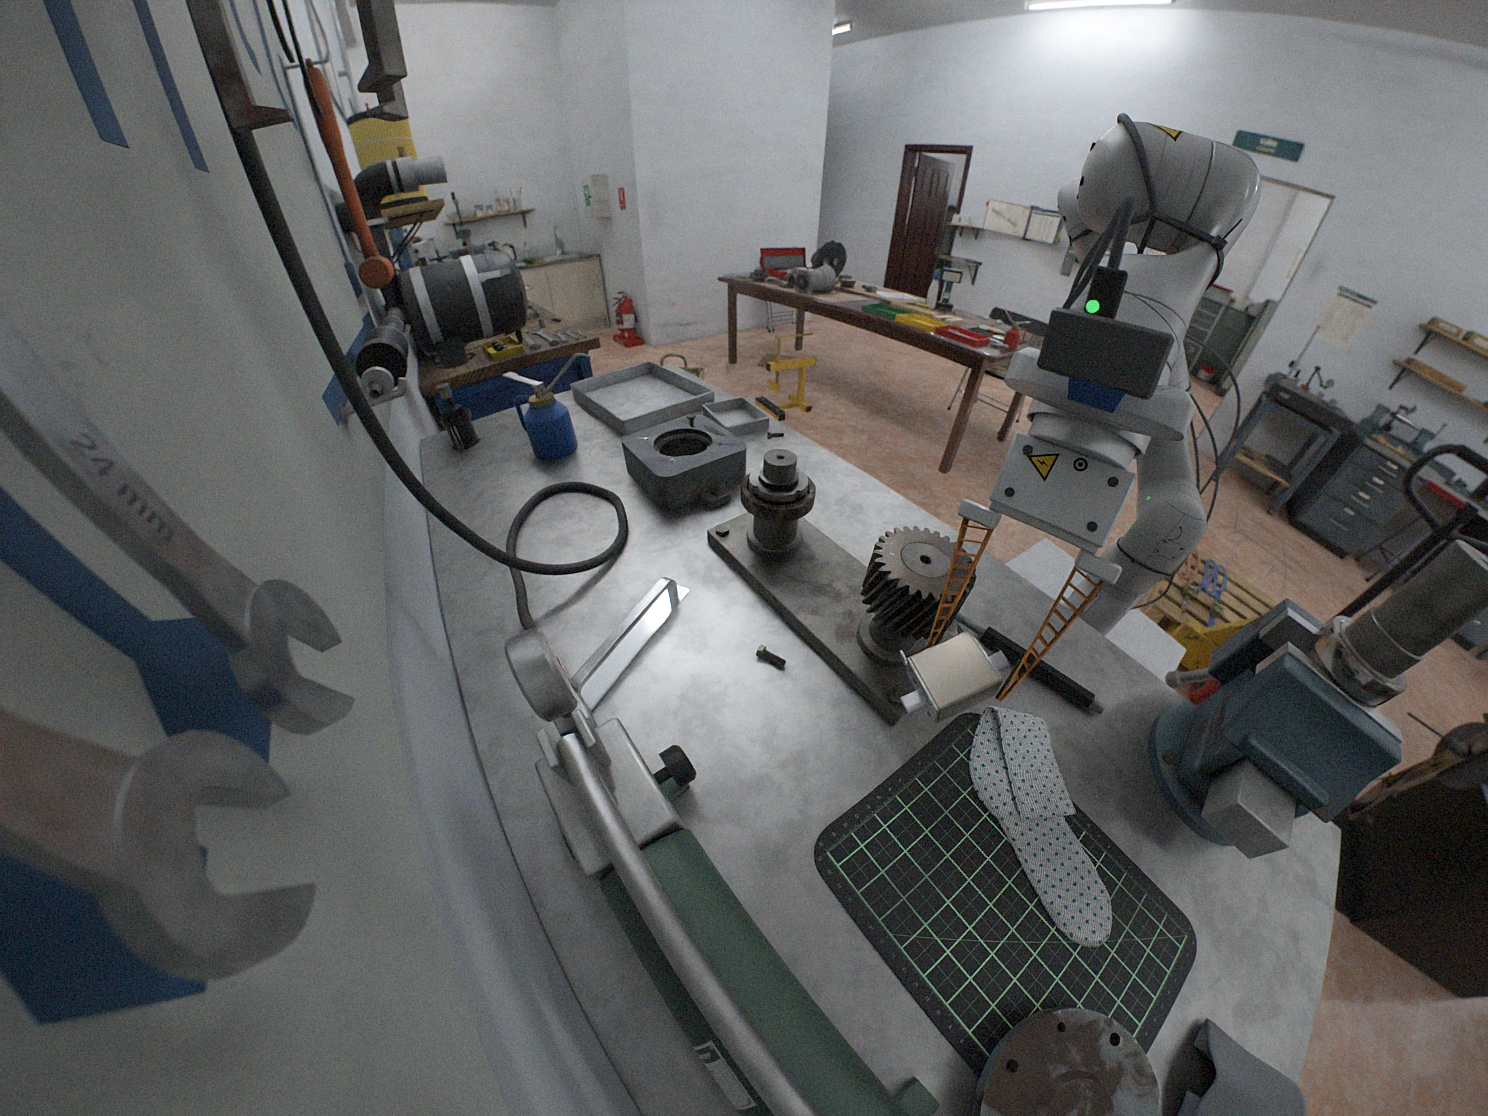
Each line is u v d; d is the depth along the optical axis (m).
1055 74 2.315
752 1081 0.118
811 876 0.279
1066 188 0.344
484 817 0.280
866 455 2.423
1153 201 0.150
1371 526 1.686
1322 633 0.219
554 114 3.100
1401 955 0.482
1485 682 1.084
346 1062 0.056
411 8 1.837
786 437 0.753
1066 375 0.126
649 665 0.411
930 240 4.745
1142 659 0.626
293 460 0.187
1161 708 0.367
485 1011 0.138
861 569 0.484
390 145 0.679
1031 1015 0.190
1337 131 1.157
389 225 1.031
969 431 2.751
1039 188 3.006
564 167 3.510
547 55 2.681
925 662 0.272
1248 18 1.146
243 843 0.070
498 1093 0.089
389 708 0.194
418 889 0.132
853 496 0.625
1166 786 0.299
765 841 0.298
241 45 0.155
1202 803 0.275
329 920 0.083
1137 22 1.650
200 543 0.072
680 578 0.497
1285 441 2.329
